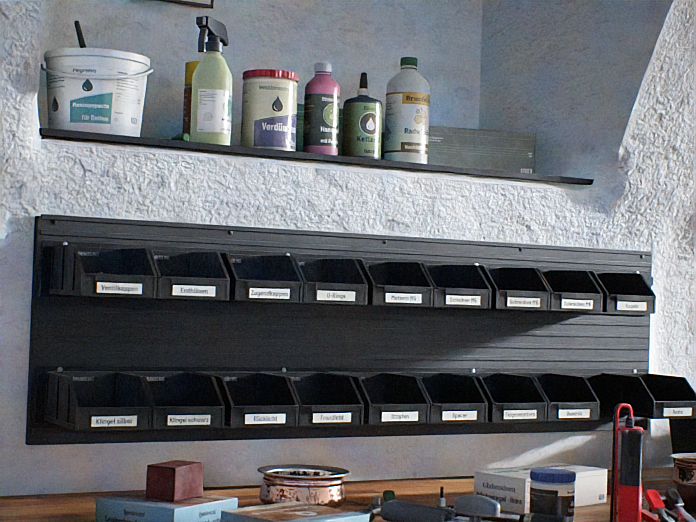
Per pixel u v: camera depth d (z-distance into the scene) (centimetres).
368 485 253.5
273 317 250.2
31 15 216.3
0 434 227.6
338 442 258.2
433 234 269.1
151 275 220.7
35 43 218.6
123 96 238.3
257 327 248.2
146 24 282.2
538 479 213.2
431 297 246.3
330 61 304.2
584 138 291.8
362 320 259.6
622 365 291.7
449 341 269.5
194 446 243.7
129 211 237.6
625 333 292.1
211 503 199.1
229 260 229.9
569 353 284.6
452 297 248.5
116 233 235.0
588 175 289.4
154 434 238.3
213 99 248.0
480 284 255.2
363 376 257.2
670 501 220.0
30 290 229.1
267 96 253.6
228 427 245.1
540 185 281.9
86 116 236.0
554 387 277.2
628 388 279.8
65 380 219.0
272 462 251.3
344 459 258.9
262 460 250.3
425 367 266.7
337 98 261.1
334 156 256.7
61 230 230.1
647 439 297.0
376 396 258.6
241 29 293.3
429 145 285.9
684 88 283.8
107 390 231.9
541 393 260.6
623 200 288.7
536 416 257.9
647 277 293.7
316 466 227.2
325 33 303.7
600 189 287.2
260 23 295.6
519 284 267.6
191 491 202.1
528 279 265.1
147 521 194.4
